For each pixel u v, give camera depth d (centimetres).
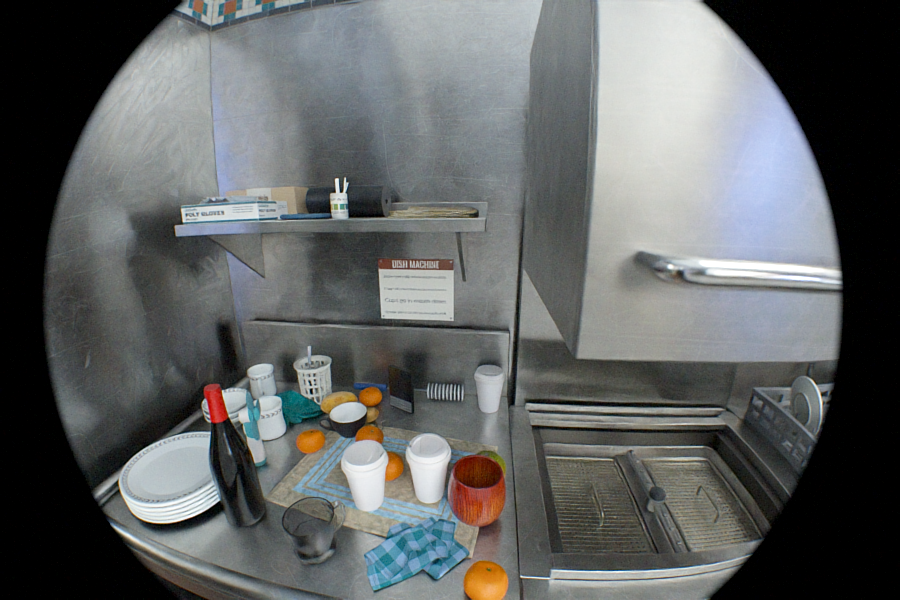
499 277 105.4
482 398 100.4
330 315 116.7
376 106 97.1
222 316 115.5
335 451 84.5
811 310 30.4
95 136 65.1
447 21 88.4
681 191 29.8
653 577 49.9
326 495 70.4
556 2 43.4
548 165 54.4
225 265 116.2
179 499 58.7
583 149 33.1
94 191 67.9
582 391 101.4
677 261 26.3
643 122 28.8
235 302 120.7
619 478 88.1
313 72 96.6
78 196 63.5
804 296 30.3
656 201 30.4
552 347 99.1
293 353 116.9
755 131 27.3
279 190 94.7
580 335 34.7
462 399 106.8
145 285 85.1
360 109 97.9
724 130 27.8
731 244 30.3
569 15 36.3
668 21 26.0
